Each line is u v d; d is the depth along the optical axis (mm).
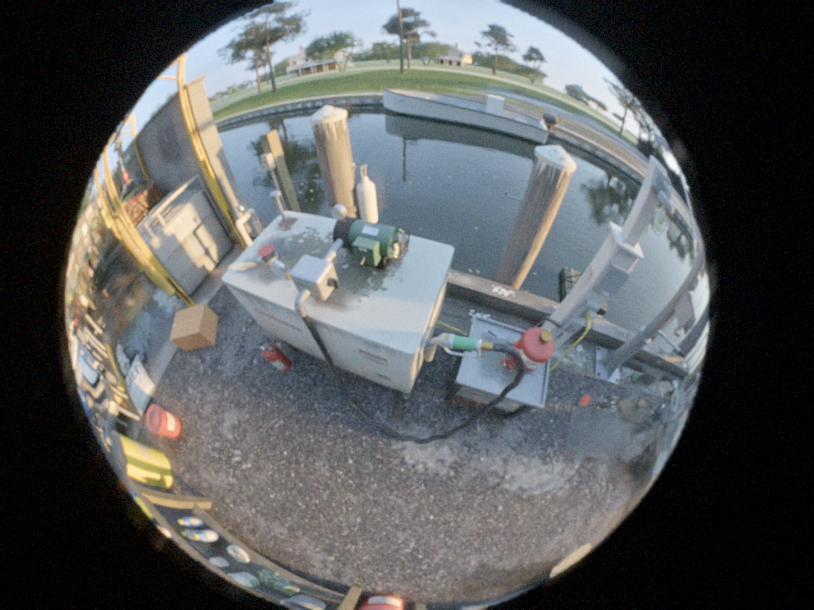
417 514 1119
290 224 1268
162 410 1224
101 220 2400
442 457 1322
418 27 16437
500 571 744
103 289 2466
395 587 768
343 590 735
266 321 1287
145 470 811
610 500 823
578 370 1543
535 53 26761
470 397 1411
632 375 1399
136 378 1469
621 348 1323
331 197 1882
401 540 1017
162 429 1166
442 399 1536
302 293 829
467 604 516
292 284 1020
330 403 1550
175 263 1819
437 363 1681
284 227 1257
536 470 1187
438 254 1080
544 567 614
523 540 887
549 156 1015
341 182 1757
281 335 1388
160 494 623
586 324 1563
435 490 1204
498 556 846
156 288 2273
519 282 1829
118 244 3305
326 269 825
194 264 2049
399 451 1360
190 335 1627
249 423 1457
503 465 1247
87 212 1644
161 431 1155
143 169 1906
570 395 1445
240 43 7867
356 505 1166
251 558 705
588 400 1386
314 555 929
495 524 1015
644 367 1425
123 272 2606
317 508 1146
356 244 898
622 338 1452
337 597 581
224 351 1783
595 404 1365
